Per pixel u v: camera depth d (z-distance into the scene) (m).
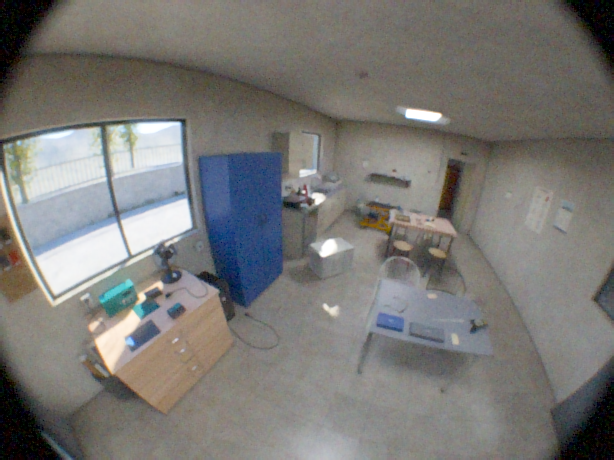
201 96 1.547
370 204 4.544
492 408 0.906
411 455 0.764
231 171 1.650
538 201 1.914
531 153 2.077
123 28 0.484
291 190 3.700
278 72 1.691
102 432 0.521
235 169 1.690
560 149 1.362
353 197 5.845
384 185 5.333
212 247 2.108
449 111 2.282
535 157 1.974
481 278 2.822
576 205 1.123
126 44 0.637
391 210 3.911
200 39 0.877
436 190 4.746
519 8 0.249
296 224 3.154
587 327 0.653
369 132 4.985
